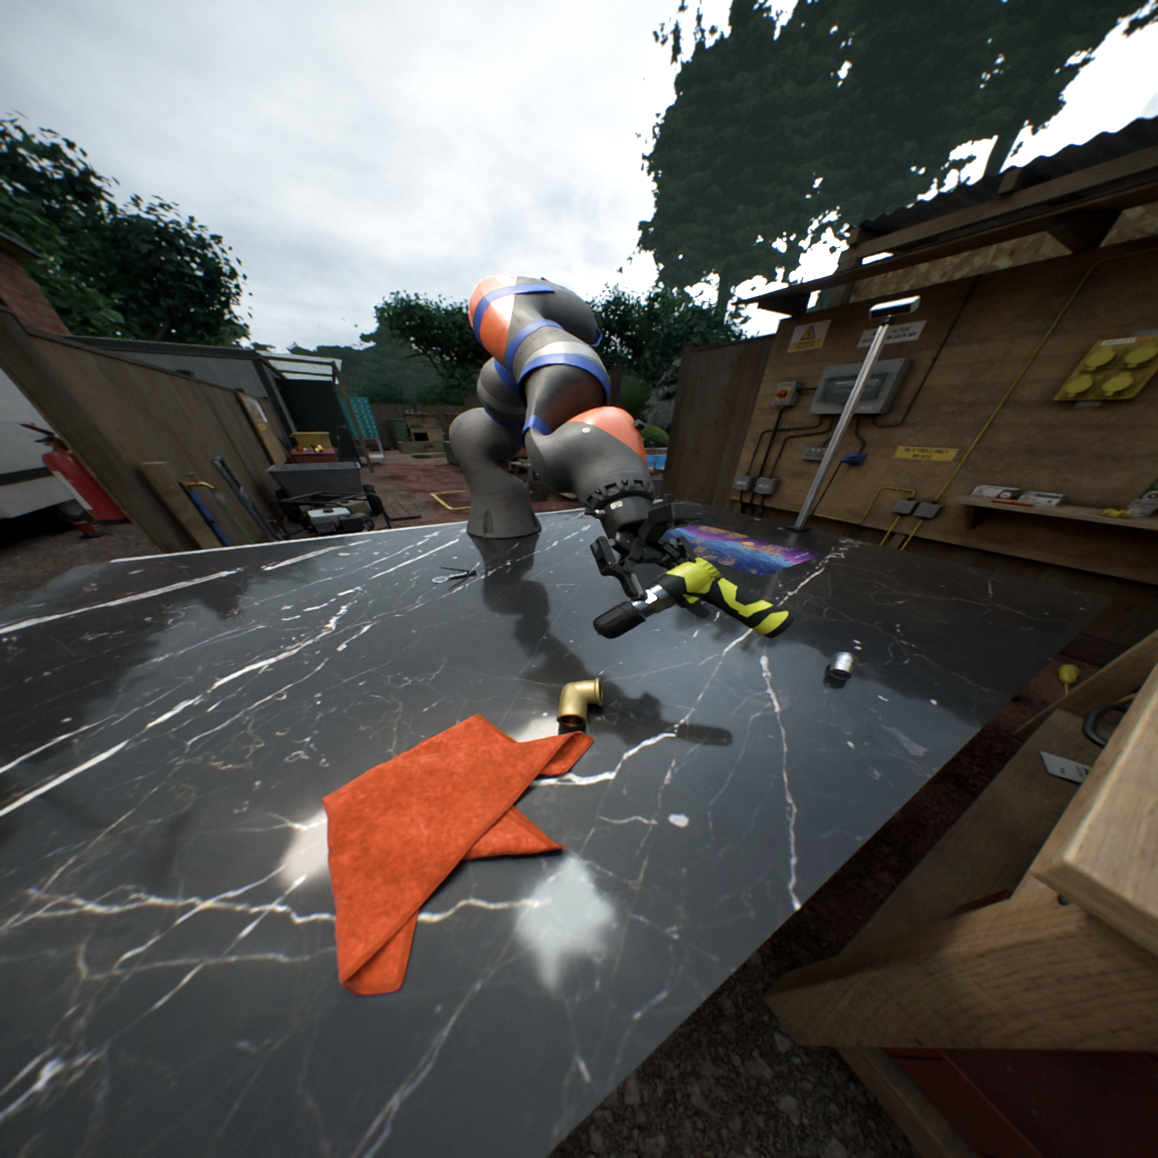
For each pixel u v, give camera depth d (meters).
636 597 0.415
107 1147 0.176
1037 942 0.263
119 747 0.390
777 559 0.957
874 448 1.908
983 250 1.573
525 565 0.897
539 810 0.332
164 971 0.233
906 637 0.611
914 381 1.697
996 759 1.126
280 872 0.284
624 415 0.493
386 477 6.504
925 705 0.462
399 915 0.257
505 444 0.975
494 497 1.052
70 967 0.234
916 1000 0.369
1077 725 1.031
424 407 12.568
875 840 0.901
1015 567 1.676
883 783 0.361
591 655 0.553
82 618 0.638
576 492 0.500
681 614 0.676
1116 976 0.233
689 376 2.804
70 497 3.154
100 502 1.539
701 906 0.267
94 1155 0.174
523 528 1.117
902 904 0.640
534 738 0.407
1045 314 1.343
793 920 0.754
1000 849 0.726
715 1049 0.598
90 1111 0.185
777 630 0.394
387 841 0.289
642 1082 0.566
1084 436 1.358
